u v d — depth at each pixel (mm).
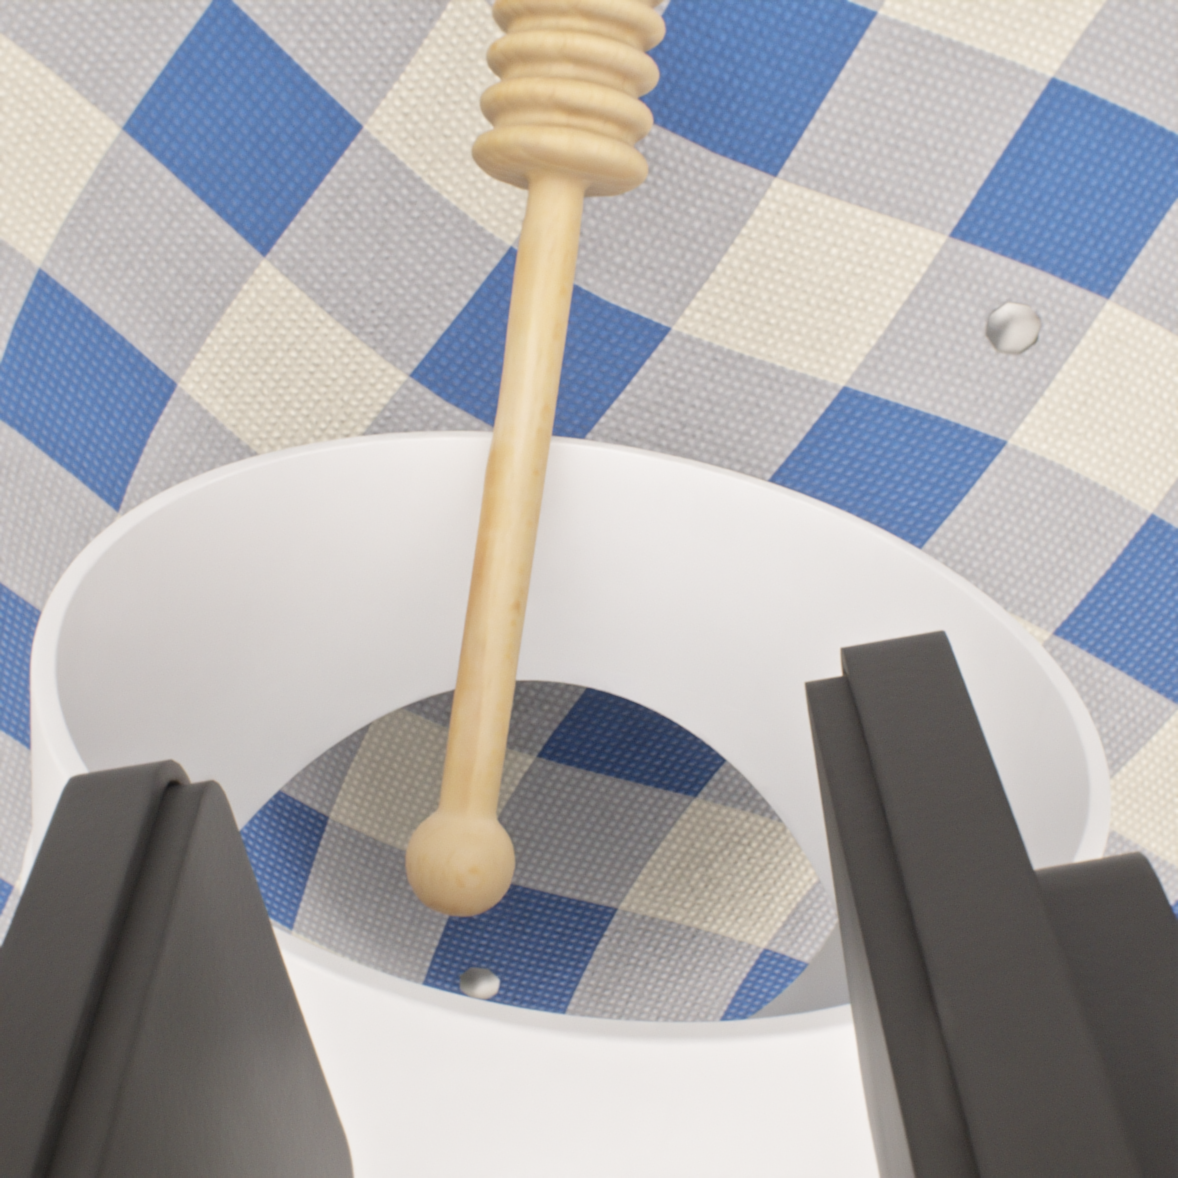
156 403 269
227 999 87
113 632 185
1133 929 78
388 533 214
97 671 183
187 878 84
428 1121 134
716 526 216
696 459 268
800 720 220
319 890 309
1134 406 259
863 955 73
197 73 246
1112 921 79
